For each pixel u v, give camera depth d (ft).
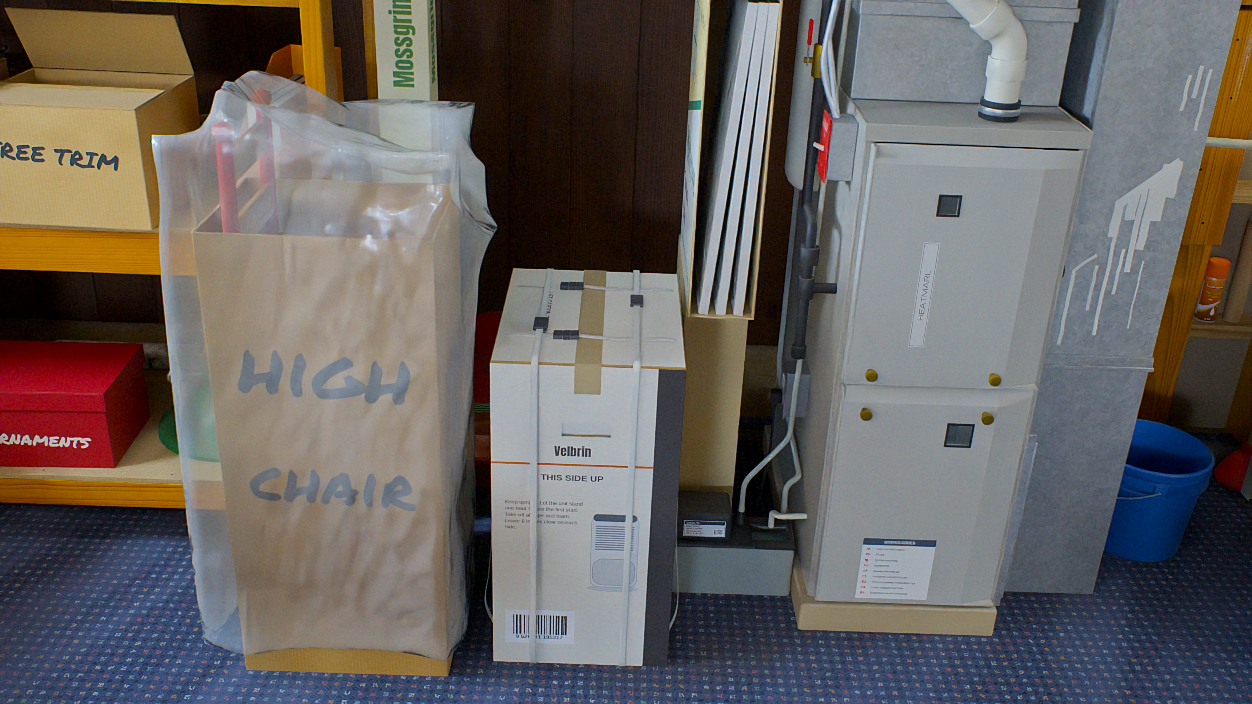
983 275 7.179
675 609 8.460
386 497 7.156
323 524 7.240
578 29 11.162
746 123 7.407
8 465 8.626
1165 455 9.563
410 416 6.918
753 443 10.649
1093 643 8.294
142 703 7.412
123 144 7.311
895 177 6.919
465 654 7.941
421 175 8.086
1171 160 7.395
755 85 7.306
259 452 7.025
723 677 7.832
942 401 7.562
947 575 8.121
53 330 12.239
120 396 8.742
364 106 11.483
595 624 7.760
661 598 7.669
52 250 7.681
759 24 7.149
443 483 7.179
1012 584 8.777
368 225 7.475
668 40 11.205
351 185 7.364
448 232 7.006
